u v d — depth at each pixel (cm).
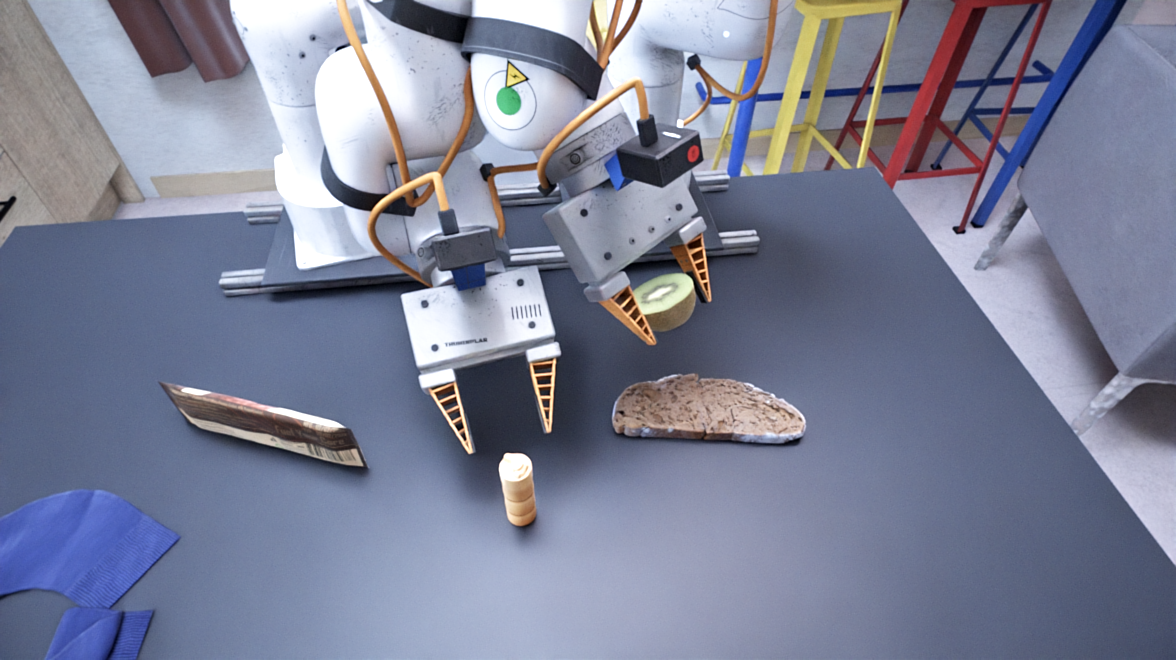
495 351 53.5
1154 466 156.7
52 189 175.9
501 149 188.9
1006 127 251.3
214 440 61.4
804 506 57.6
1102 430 163.4
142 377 66.2
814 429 63.1
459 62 44.6
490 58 42.4
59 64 184.3
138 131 204.6
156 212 216.1
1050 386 172.5
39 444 60.8
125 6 172.1
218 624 50.4
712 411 62.7
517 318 53.6
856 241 82.0
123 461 59.8
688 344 70.1
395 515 56.5
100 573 52.7
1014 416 64.4
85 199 189.1
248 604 51.4
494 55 41.4
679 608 51.6
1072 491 59.0
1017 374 68.0
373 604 51.5
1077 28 226.5
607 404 64.7
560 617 51.0
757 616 51.3
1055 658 49.6
